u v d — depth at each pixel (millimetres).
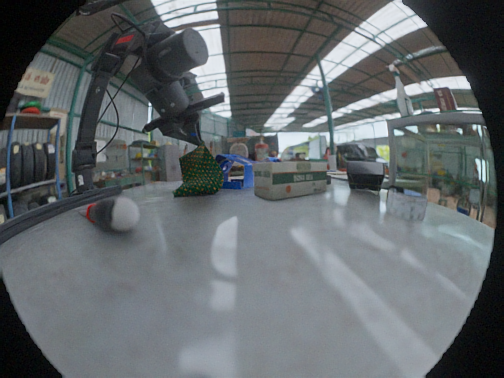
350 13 804
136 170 3591
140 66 120
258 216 160
